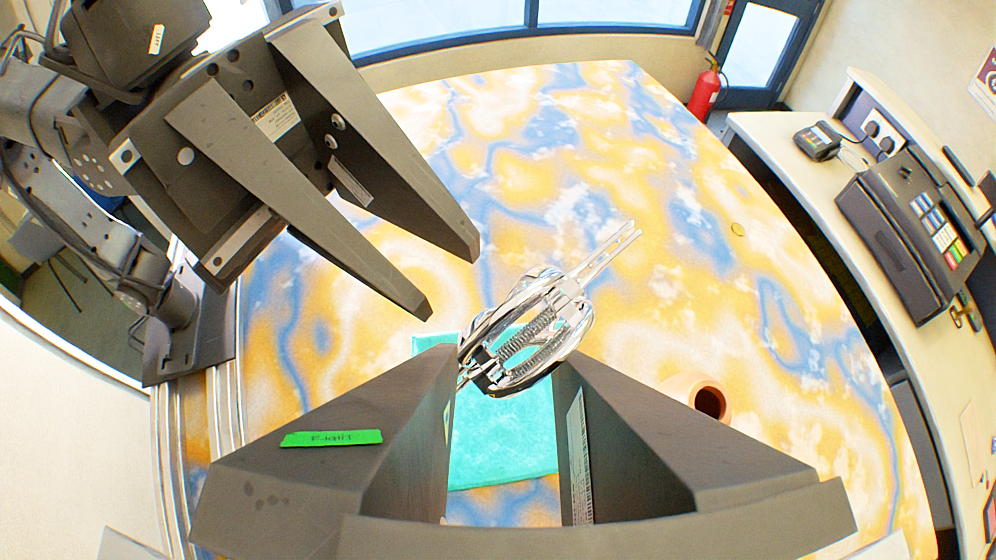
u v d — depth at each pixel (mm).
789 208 990
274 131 107
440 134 651
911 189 487
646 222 558
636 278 506
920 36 992
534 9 1416
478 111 691
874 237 548
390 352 443
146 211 1222
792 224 955
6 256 1158
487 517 354
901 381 490
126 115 119
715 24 1578
